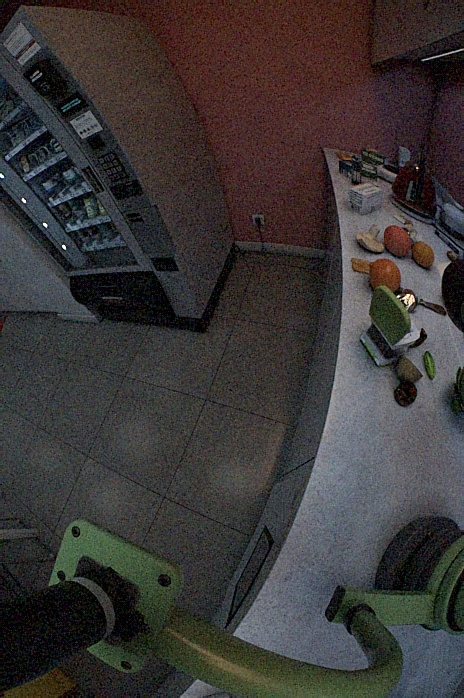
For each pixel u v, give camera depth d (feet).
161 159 2.274
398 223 1.207
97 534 0.316
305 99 1.233
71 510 4.830
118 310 5.691
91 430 5.345
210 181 3.410
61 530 4.749
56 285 5.393
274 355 4.284
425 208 0.887
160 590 0.256
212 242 4.151
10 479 5.893
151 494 4.304
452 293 0.234
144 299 4.342
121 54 0.784
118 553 0.295
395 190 1.092
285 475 2.766
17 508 5.456
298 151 2.420
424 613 0.273
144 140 1.919
